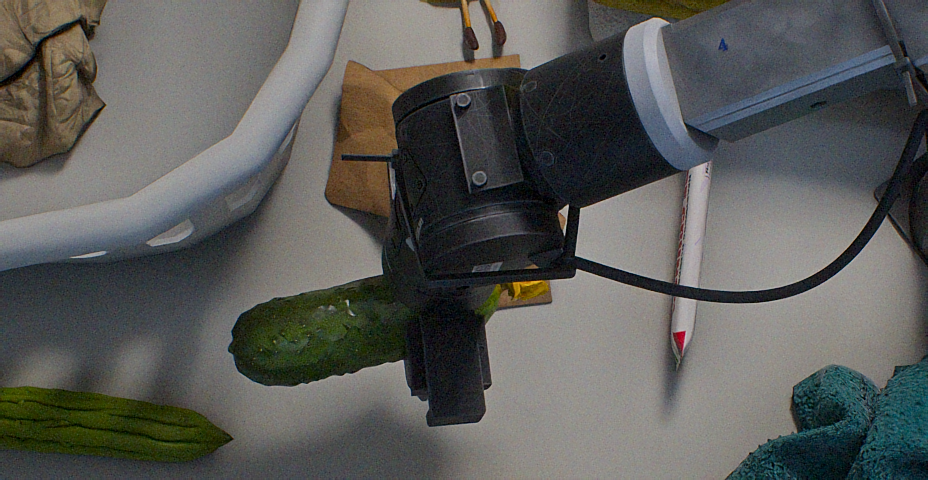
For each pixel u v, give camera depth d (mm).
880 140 997
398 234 725
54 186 988
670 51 626
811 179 992
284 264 983
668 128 618
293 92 715
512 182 645
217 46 1004
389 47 1008
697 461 961
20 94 956
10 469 960
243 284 981
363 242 985
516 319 977
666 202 990
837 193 991
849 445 917
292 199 991
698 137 631
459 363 793
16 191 987
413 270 740
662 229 987
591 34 986
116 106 997
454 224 651
